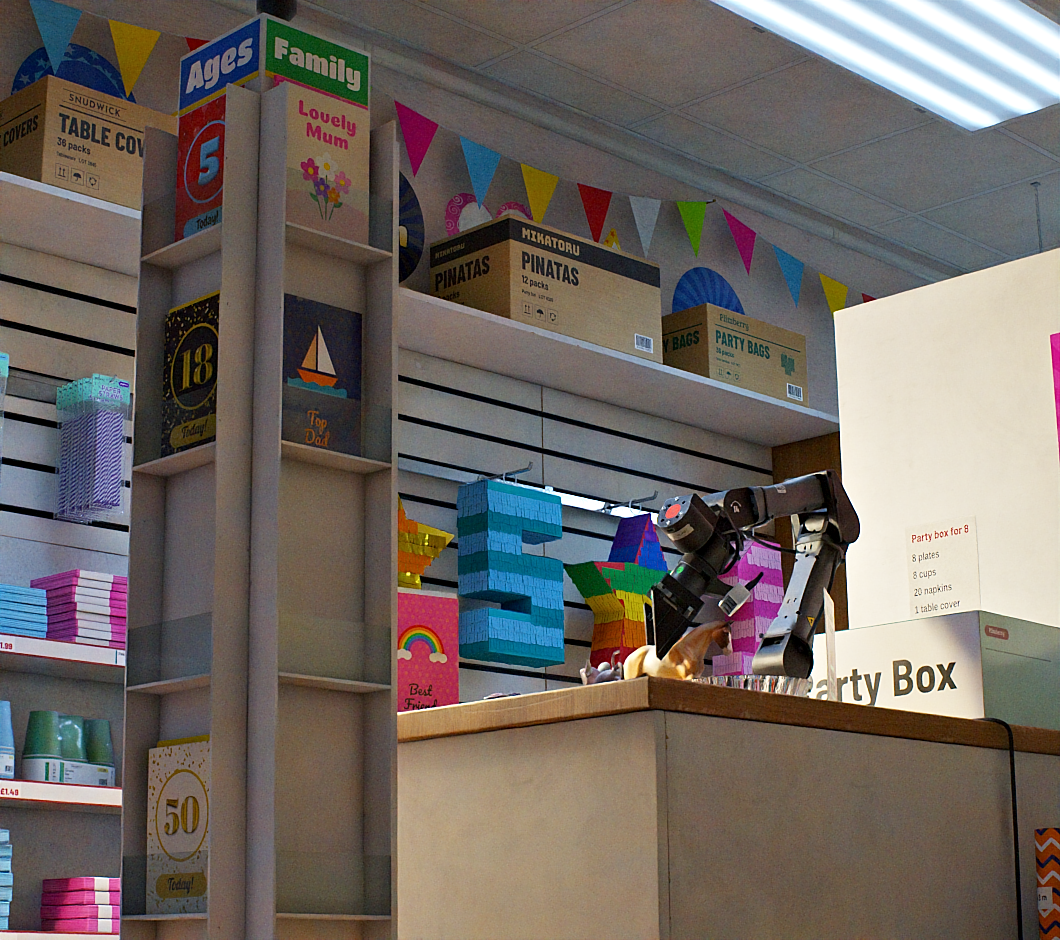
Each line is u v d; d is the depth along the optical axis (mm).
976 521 3564
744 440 6142
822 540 3212
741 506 3093
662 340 5742
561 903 2472
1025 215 6711
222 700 2081
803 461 6136
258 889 2045
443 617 2877
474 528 5077
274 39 2286
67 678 4343
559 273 5223
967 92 5580
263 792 2063
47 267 4485
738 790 2497
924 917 2729
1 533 4289
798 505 3185
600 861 2437
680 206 6080
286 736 2131
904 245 6979
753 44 5460
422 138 5344
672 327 5722
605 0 5204
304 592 2182
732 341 5692
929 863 2757
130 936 2134
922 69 5436
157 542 2249
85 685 4372
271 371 2162
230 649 2100
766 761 2545
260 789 2067
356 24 5311
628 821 2416
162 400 2287
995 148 6158
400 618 2837
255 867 2054
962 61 5386
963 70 5441
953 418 3633
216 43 2339
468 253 5222
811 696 3325
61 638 4066
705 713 2477
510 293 5086
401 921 2669
